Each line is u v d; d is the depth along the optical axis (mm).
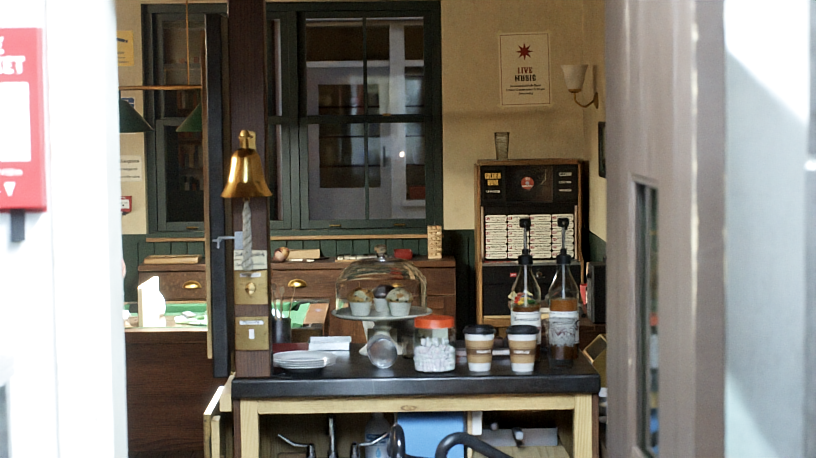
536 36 9746
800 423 2836
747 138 2798
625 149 2643
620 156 2703
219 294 4296
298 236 9790
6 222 2794
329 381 4315
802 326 2823
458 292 9856
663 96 2263
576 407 4359
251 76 4263
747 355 2826
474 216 9779
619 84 2702
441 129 9867
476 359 4385
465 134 9786
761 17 2783
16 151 2740
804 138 2799
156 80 9888
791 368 2828
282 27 9873
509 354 4603
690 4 2047
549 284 9431
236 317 4301
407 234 9800
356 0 9720
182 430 7382
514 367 4386
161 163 9878
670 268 2226
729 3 2781
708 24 2031
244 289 4297
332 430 4581
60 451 2809
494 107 9776
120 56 9724
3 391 2694
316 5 9803
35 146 2740
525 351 4366
